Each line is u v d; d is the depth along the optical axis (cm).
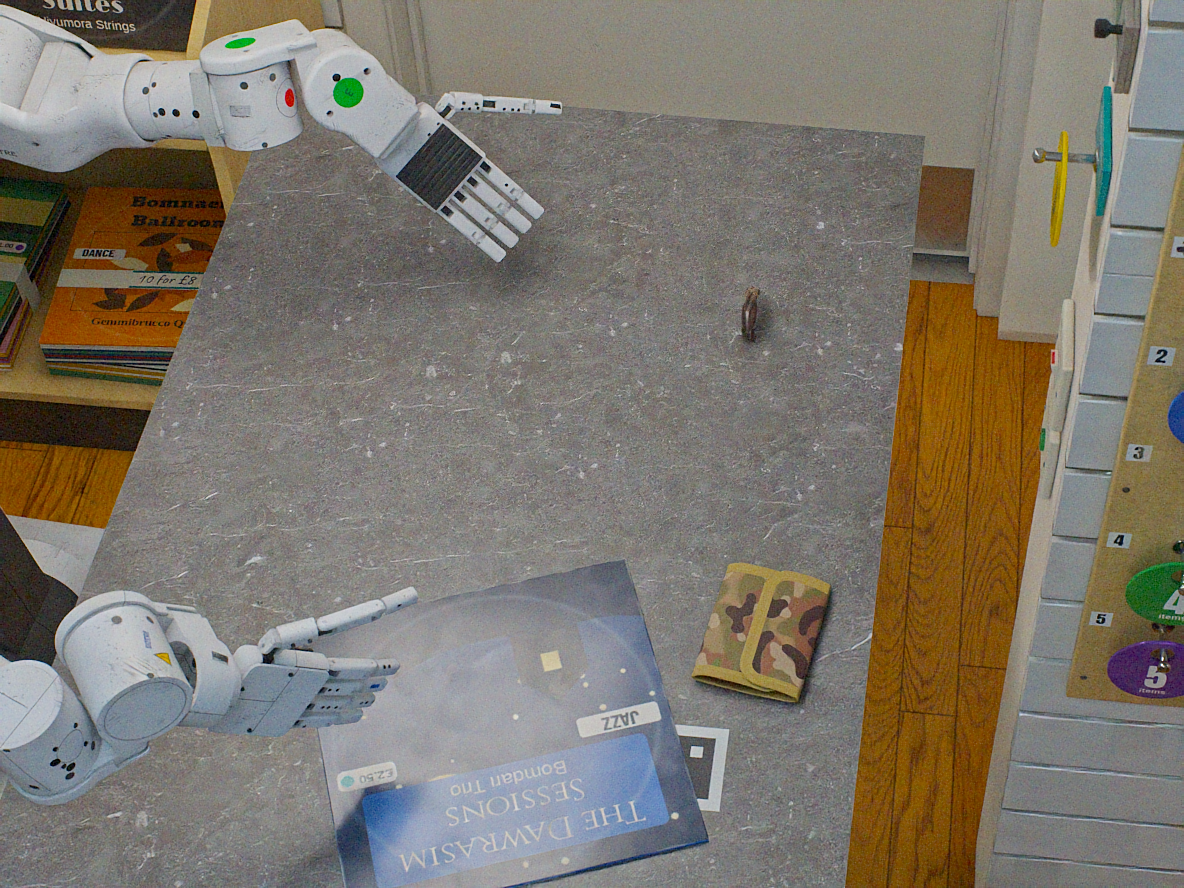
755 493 211.3
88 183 333.5
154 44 271.9
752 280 229.3
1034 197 308.7
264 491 212.7
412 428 217.4
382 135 208.7
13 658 232.9
